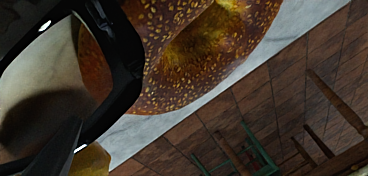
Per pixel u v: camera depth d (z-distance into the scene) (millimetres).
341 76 2720
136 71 112
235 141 2912
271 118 2827
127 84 111
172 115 254
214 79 182
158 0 127
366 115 4058
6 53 148
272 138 3268
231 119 2502
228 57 174
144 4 127
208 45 169
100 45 120
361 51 2493
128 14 129
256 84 2217
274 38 227
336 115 3538
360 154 2115
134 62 111
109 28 105
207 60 172
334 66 2506
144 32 134
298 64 2236
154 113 184
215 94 256
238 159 2440
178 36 170
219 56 171
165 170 2778
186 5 133
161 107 179
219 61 174
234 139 2863
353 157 2128
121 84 113
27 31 144
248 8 155
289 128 3239
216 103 2199
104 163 199
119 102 114
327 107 3206
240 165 2419
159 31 136
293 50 2058
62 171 69
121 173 2464
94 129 118
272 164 2445
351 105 3473
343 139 4582
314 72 2335
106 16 99
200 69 172
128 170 2472
